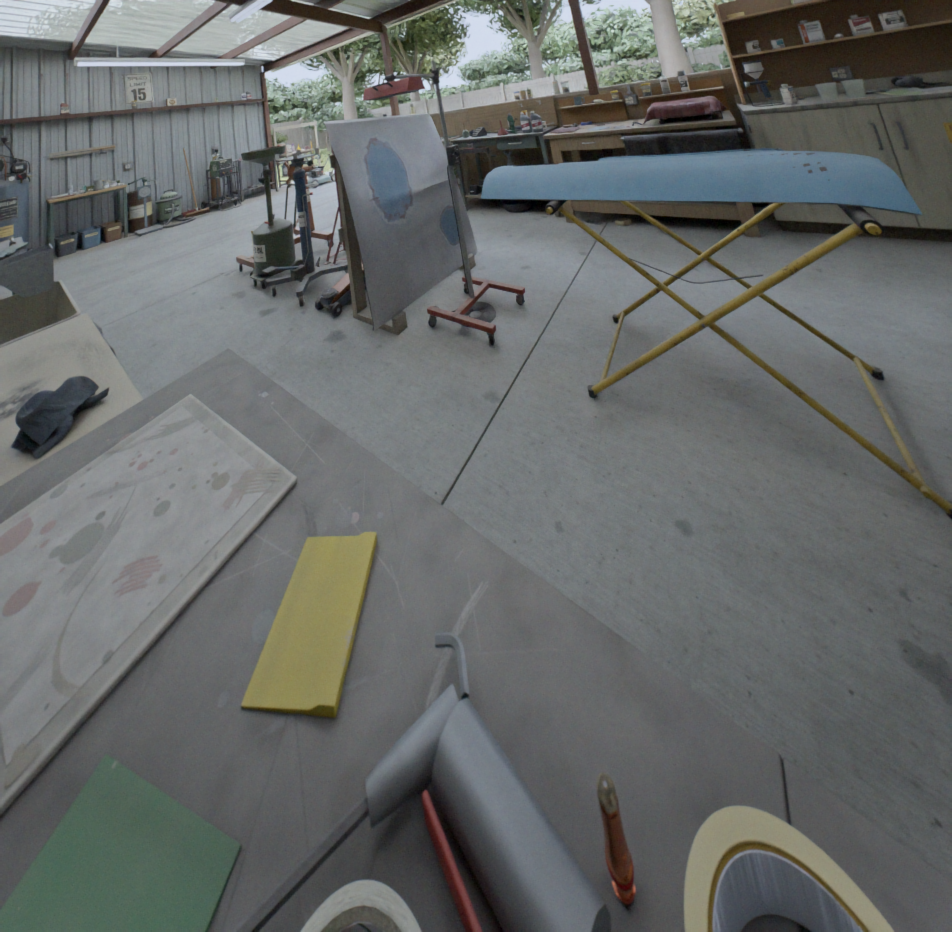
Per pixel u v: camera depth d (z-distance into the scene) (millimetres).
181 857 202
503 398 1532
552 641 259
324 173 9223
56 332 970
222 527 367
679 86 3329
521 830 181
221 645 286
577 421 1368
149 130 6886
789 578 872
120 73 6730
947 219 2065
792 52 2852
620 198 1418
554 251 2816
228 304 2833
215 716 251
